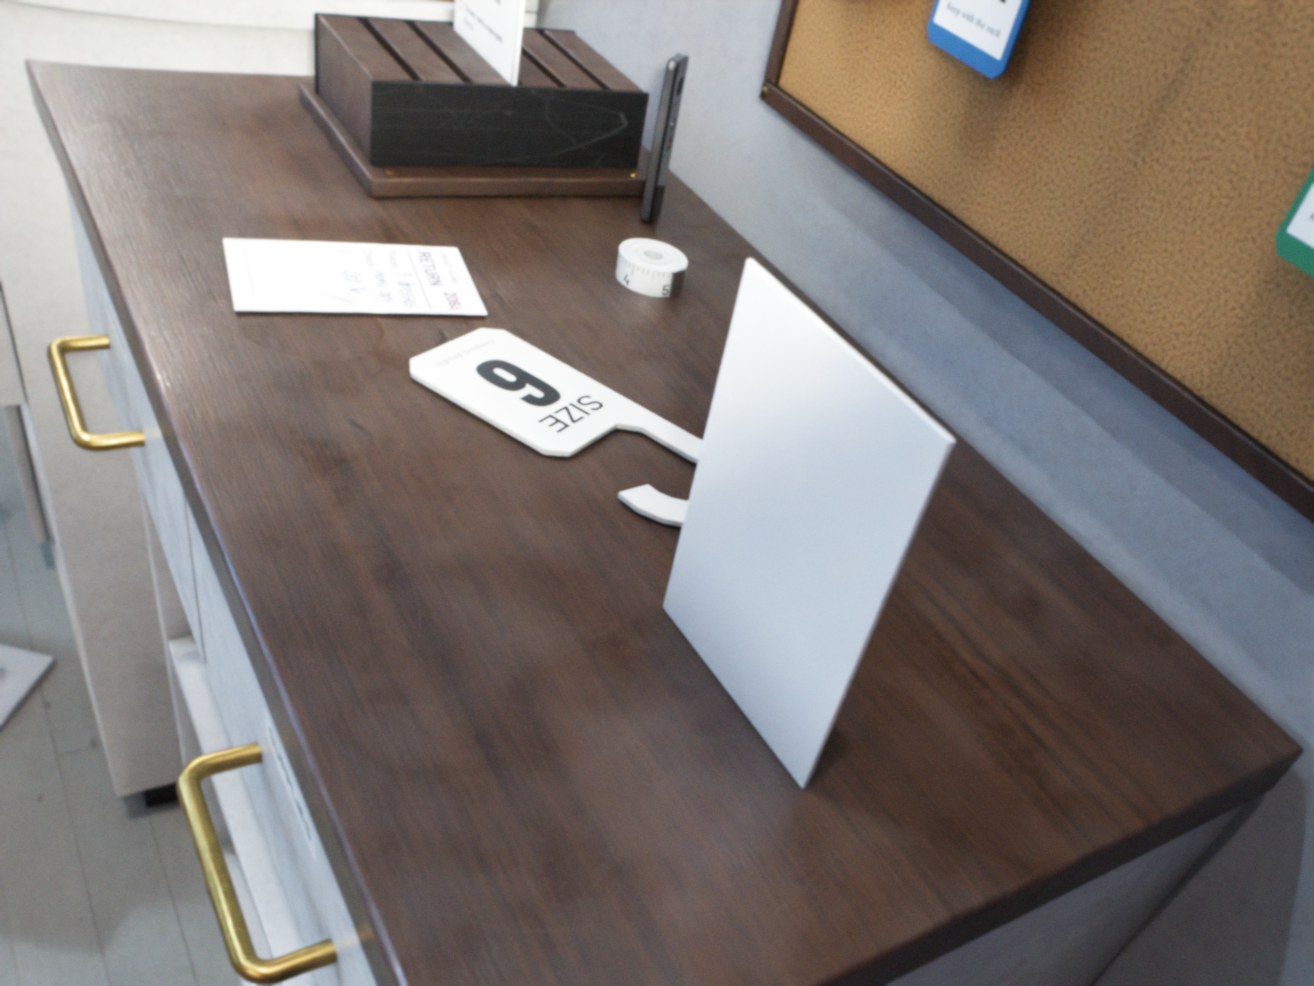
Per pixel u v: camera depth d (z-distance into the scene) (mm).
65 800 1343
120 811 1350
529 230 680
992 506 572
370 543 440
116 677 1169
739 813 383
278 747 446
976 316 606
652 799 378
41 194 831
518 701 397
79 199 600
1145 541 546
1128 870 481
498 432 516
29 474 1463
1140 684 491
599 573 459
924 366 648
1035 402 585
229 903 439
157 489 630
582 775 379
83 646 1122
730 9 729
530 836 356
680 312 648
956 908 375
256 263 573
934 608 496
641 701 411
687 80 787
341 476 466
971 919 381
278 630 395
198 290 544
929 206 589
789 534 368
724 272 702
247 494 444
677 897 352
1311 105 418
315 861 428
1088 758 447
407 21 728
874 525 331
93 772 1380
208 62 830
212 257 570
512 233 671
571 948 331
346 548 434
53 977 1187
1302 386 445
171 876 1305
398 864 338
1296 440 452
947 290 620
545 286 632
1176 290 483
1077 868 411
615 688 413
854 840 386
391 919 324
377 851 339
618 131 736
